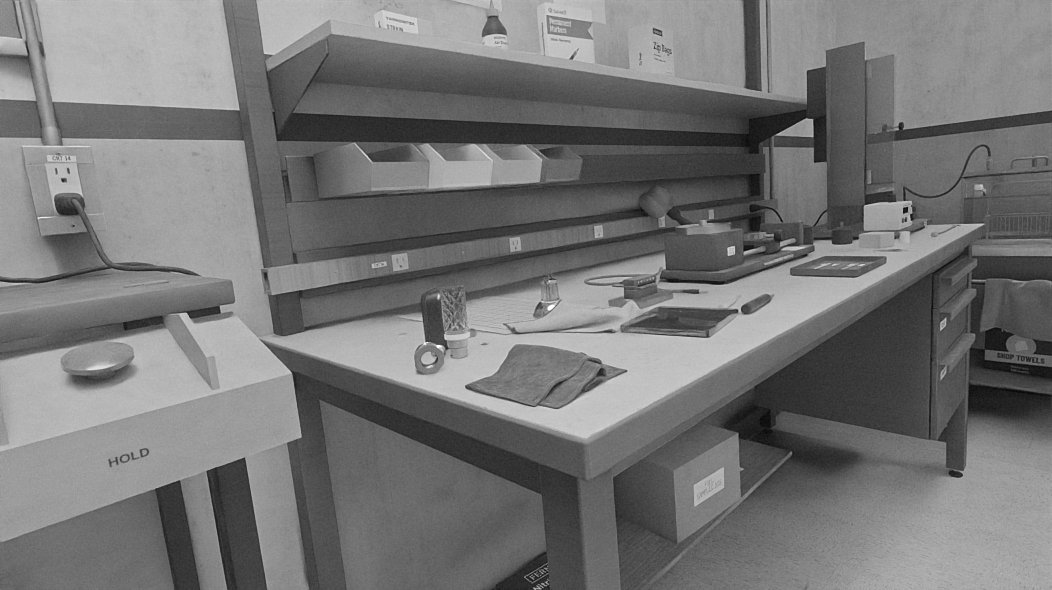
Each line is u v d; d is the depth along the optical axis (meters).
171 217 0.896
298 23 1.020
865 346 1.691
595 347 0.733
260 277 0.994
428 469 1.261
